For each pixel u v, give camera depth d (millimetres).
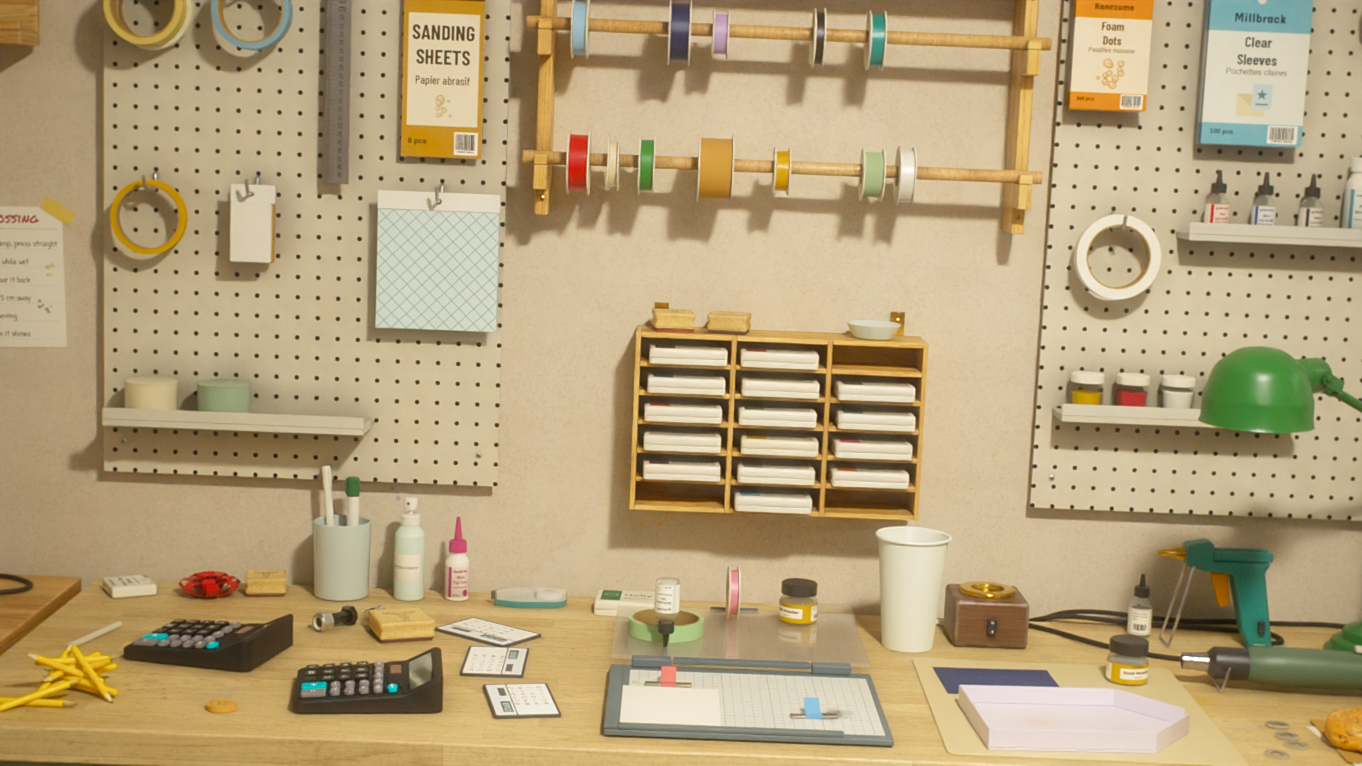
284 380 2410
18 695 1956
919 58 2381
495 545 2465
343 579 2375
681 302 2422
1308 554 2472
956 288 2421
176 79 2357
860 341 2345
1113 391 2416
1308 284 2399
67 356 2428
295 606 2348
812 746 1900
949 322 2427
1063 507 2437
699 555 2468
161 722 1890
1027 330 2429
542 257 2413
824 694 2044
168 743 1863
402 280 2361
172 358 2405
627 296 2421
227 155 2370
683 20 2258
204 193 2376
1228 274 2396
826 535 2465
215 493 2454
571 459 2450
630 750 1867
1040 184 2403
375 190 2377
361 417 2417
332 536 2365
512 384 2436
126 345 2402
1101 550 2470
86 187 2398
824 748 1895
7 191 2399
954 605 2286
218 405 2344
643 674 2090
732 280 2419
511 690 2031
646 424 2436
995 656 2254
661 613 2267
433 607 2370
